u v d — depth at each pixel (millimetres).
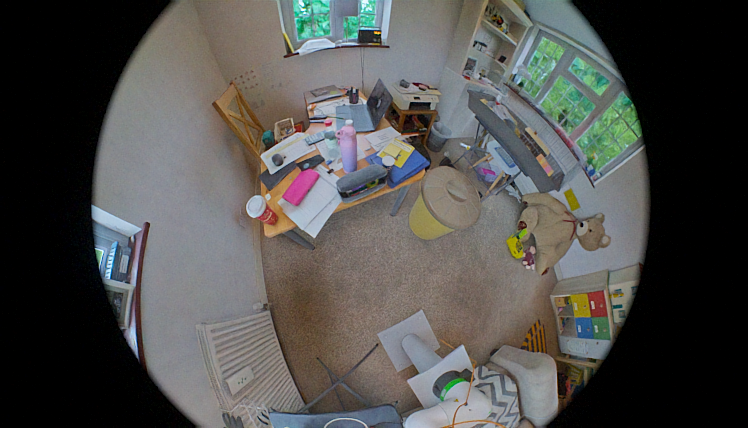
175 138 343
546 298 919
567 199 885
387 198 1436
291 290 1000
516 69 1060
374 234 1270
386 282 1095
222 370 208
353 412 213
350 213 1342
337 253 1175
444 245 1254
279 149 789
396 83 1284
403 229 1305
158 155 247
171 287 227
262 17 452
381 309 995
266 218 525
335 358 778
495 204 1503
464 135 1920
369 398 604
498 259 1194
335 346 829
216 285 504
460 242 1272
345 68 1127
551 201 1042
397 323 945
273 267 1063
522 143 759
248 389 243
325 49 887
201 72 418
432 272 1142
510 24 611
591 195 582
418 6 651
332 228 1268
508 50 871
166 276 222
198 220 505
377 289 1066
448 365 382
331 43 891
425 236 1177
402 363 771
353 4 574
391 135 901
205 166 605
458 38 879
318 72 1077
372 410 221
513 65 1032
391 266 1155
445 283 1098
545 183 671
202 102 510
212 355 215
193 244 432
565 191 903
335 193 684
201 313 325
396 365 763
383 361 788
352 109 1013
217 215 681
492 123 982
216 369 188
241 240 891
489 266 1163
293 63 910
